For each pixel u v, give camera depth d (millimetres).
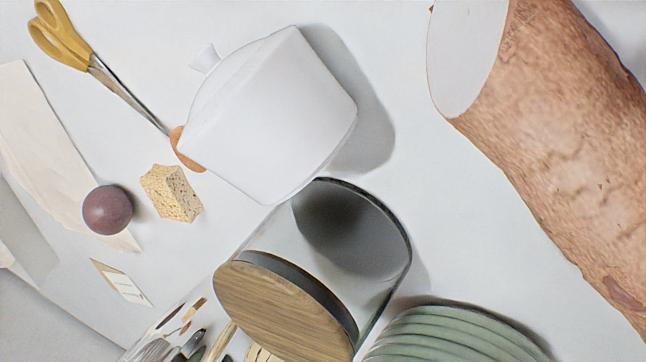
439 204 341
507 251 335
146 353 485
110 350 1287
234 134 259
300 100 264
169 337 498
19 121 647
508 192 303
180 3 344
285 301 320
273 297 326
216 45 353
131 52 412
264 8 309
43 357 1312
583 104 179
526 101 184
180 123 441
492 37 186
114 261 807
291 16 303
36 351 1335
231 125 256
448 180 323
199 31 353
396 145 327
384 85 301
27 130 651
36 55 508
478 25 198
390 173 346
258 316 359
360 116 327
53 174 697
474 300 386
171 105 430
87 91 495
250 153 266
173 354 489
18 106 616
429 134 307
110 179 602
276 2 301
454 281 384
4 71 573
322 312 311
